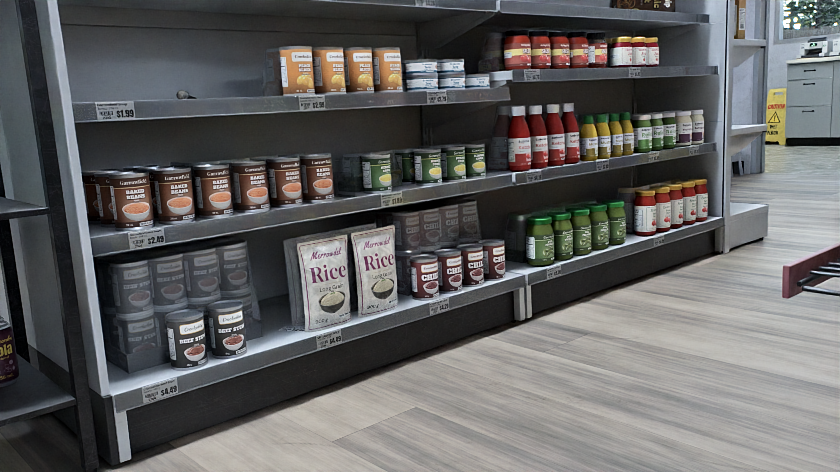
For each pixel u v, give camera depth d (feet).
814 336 6.540
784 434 4.749
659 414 5.118
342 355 5.942
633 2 9.685
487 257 7.024
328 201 5.804
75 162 4.427
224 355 5.223
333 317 5.821
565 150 7.877
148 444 4.938
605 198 10.327
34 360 5.794
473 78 6.811
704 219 9.604
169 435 5.029
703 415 5.072
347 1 5.855
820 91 25.302
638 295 8.122
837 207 13.098
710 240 9.857
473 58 8.361
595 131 8.097
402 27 7.638
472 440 4.866
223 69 6.372
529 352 6.484
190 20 6.143
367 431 5.085
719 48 9.649
